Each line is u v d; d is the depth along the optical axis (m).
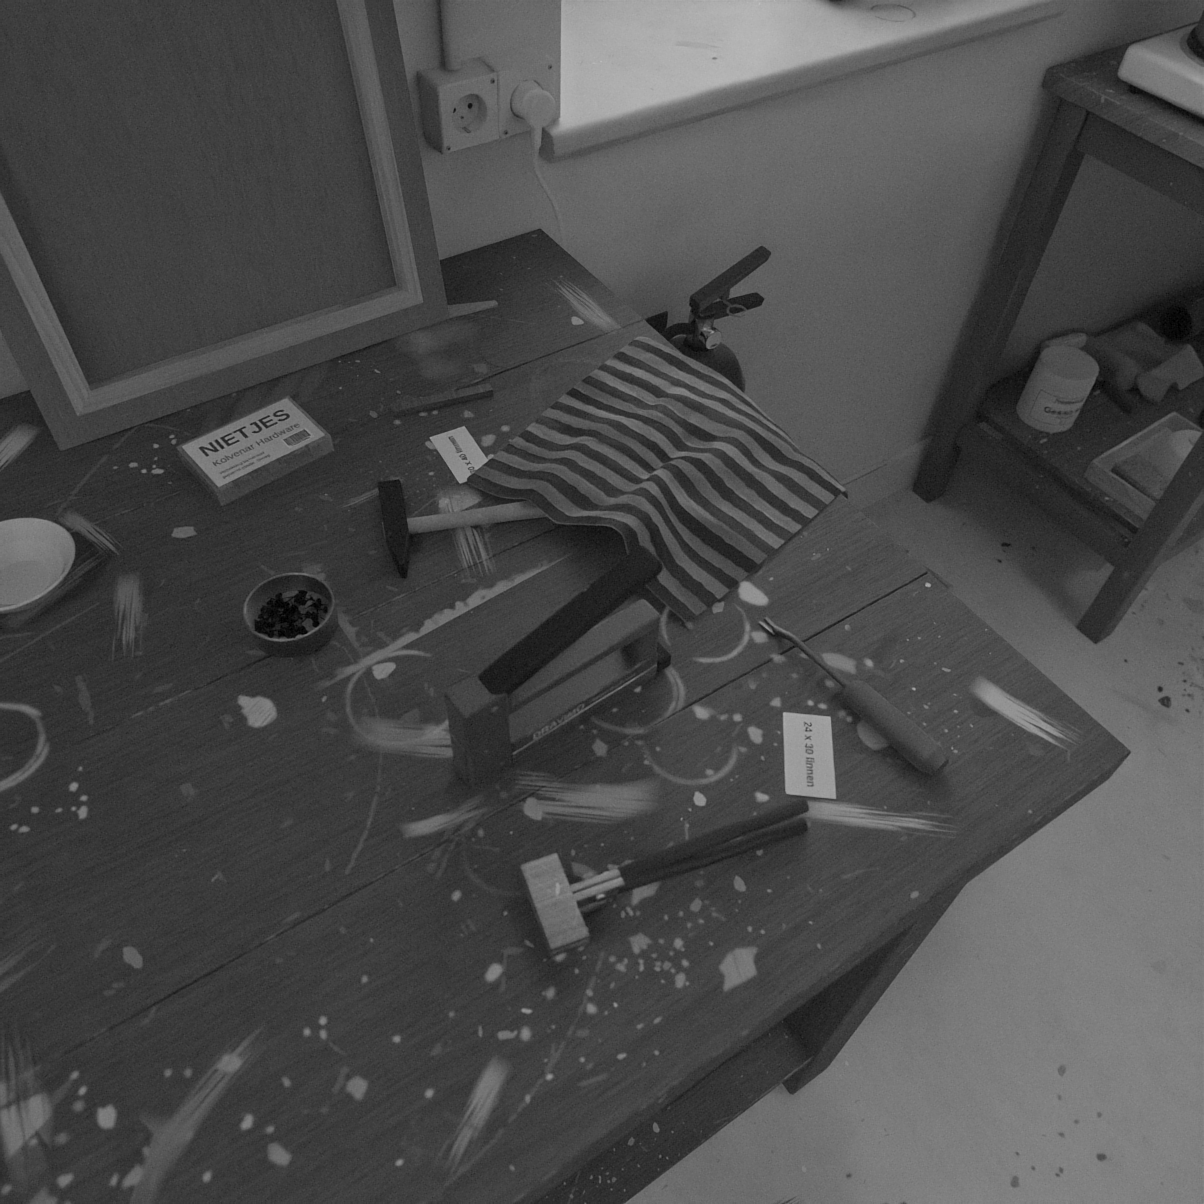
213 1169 0.563
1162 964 1.557
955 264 1.762
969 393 1.955
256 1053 0.603
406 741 0.742
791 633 0.805
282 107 0.888
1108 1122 1.411
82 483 0.899
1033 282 1.959
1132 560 1.799
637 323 1.081
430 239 1.010
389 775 0.724
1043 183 1.642
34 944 0.639
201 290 0.931
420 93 1.005
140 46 0.807
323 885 0.670
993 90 1.504
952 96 1.461
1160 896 1.628
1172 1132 1.406
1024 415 1.985
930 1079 1.439
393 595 0.830
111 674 0.771
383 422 0.965
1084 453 1.943
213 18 0.824
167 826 0.693
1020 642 1.950
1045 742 0.762
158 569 0.839
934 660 0.807
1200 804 1.738
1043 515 2.174
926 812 0.721
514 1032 0.615
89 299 0.883
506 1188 0.562
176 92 0.837
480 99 1.013
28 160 0.805
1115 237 2.025
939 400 2.067
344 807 0.707
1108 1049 1.474
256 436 0.919
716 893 0.677
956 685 0.793
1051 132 1.594
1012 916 1.598
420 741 0.743
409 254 1.006
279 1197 0.556
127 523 0.871
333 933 0.650
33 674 0.768
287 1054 0.603
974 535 2.129
